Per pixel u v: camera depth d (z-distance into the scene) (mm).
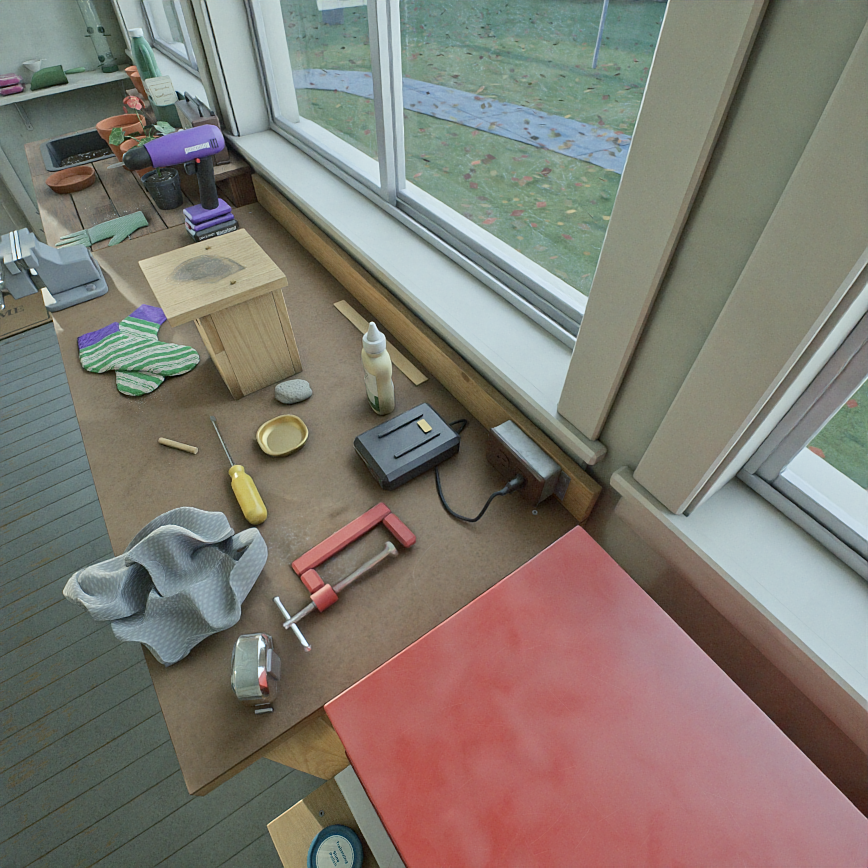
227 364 774
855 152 274
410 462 699
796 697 529
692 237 404
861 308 365
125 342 903
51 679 1319
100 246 1208
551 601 448
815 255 319
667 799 348
